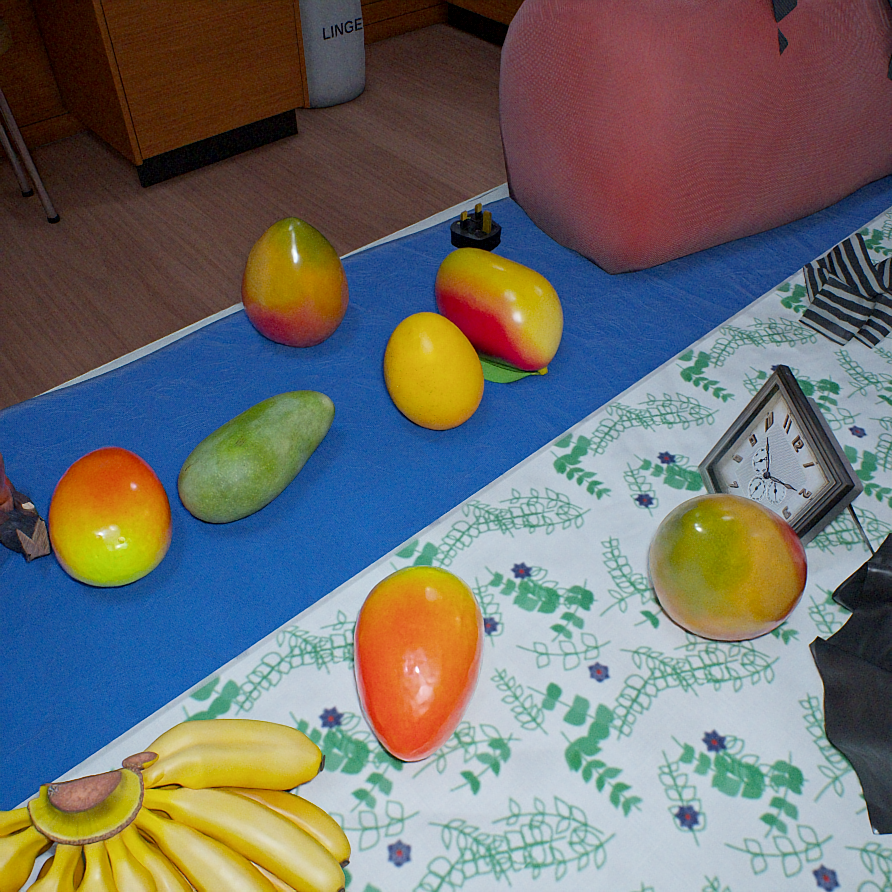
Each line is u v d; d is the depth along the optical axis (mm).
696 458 631
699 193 740
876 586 476
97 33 1802
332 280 658
